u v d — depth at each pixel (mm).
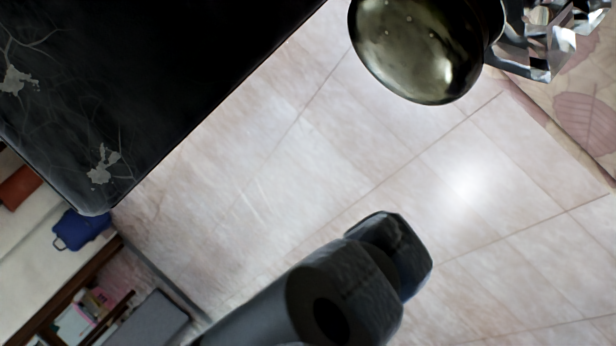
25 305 5321
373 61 307
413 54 287
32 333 5512
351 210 2690
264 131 2711
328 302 112
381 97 2063
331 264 115
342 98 2201
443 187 2174
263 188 3100
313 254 118
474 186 2064
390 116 2099
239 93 2630
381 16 287
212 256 4361
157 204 4368
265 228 3423
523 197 1948
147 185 4229
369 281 120
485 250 2264
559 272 2079
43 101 439
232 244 3934
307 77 2249
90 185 437
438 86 293
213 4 462
